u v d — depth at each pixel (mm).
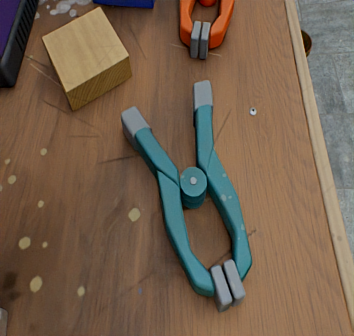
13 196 261
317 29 1589
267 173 251
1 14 288
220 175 233
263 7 334
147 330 209
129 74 304
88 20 313
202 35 295
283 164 253
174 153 266
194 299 215
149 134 252
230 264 203
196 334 206
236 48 312
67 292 224
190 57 312
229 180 231
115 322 213
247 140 266
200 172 234
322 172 249
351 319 206
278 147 261
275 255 223
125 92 300
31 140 284
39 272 232
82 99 291
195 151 265
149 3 342
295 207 237
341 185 1229
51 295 224
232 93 289
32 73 320
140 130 254
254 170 253
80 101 291
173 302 215
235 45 314
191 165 260
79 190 258
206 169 234
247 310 210
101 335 210
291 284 215
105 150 273
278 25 320
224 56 309
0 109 302
